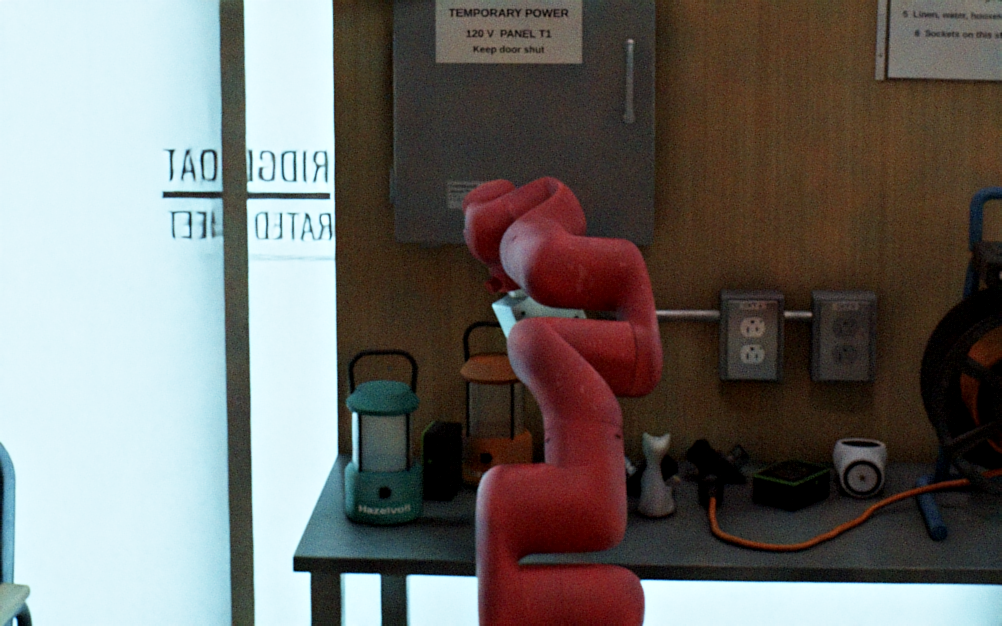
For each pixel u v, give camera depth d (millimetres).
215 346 3325
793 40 3120
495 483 2297
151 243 3317
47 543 3379
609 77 3027
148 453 3351
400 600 3266
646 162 3035
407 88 3049
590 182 3044
